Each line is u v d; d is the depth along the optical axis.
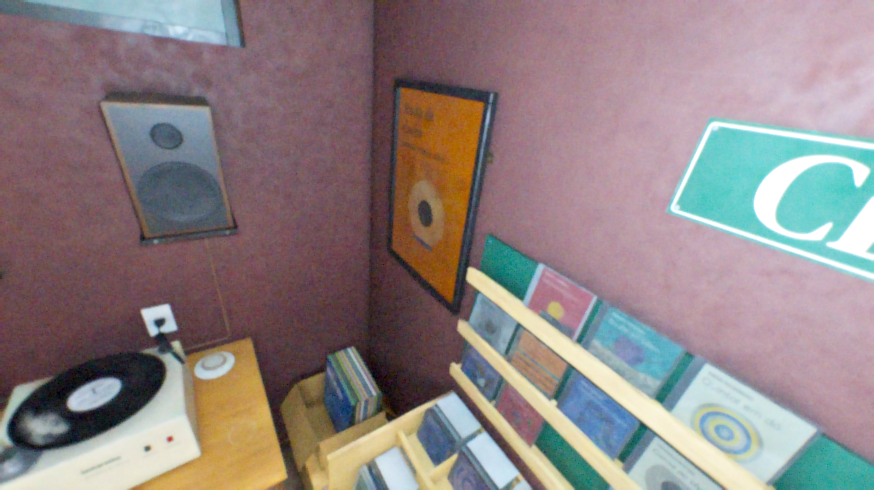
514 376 0.798
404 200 1.172
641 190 0.537
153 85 0.900
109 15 0.869
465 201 0.893
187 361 1.260
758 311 0.446
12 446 0.763
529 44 0.656
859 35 0.339
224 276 1.233
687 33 0.452
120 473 0.837
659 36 0.479
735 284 0.460
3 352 0.969
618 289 0.600
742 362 0.470
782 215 0.408
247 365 1.275
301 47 1.054
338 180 1.321
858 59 0.343
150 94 0.864
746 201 0.433
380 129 1.247
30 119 0.804
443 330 1.142
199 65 0.935
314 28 1.051
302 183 1.245
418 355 1.344
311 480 1.377
